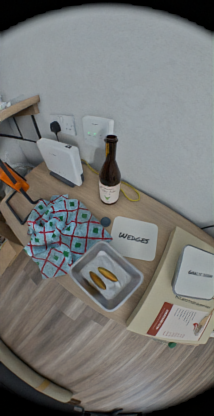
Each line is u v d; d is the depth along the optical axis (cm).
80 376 22.0
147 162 32.8
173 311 19.6
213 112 11.3
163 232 34.5
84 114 30.0
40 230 30.0
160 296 22.2
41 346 35.2
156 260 30.5
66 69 16.6
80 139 40.7
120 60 11.4
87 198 40.4
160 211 38.1
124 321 22.2
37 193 41.7
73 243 32.4
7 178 23.6
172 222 36.1
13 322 41.3
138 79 14.5
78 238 33.0
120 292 25.8
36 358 26.7
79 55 11.7
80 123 34.0
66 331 45.4
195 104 12.7
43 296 56.5
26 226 35.0
